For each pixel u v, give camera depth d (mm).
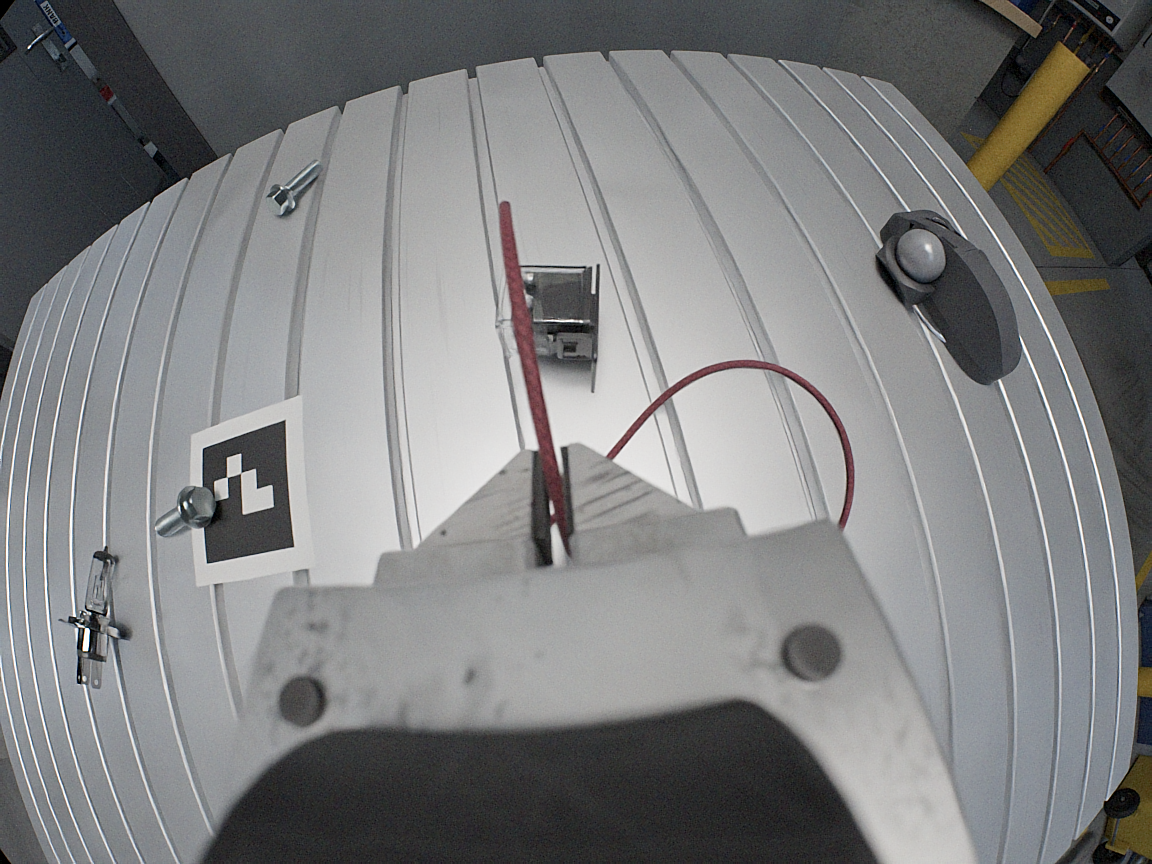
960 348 199
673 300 212
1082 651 147
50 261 511
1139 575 776
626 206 230
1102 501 181
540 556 83
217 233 234
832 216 236
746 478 186
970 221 250
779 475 186
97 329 214
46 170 411
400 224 227
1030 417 198
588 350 170
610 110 262
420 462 186
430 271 216
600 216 243
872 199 245
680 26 382
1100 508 178
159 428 196
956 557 173
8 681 112
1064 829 97
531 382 85
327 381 198
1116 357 1094
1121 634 145
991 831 116
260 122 349
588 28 374
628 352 203
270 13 229
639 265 218
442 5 303
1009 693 151
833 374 202
